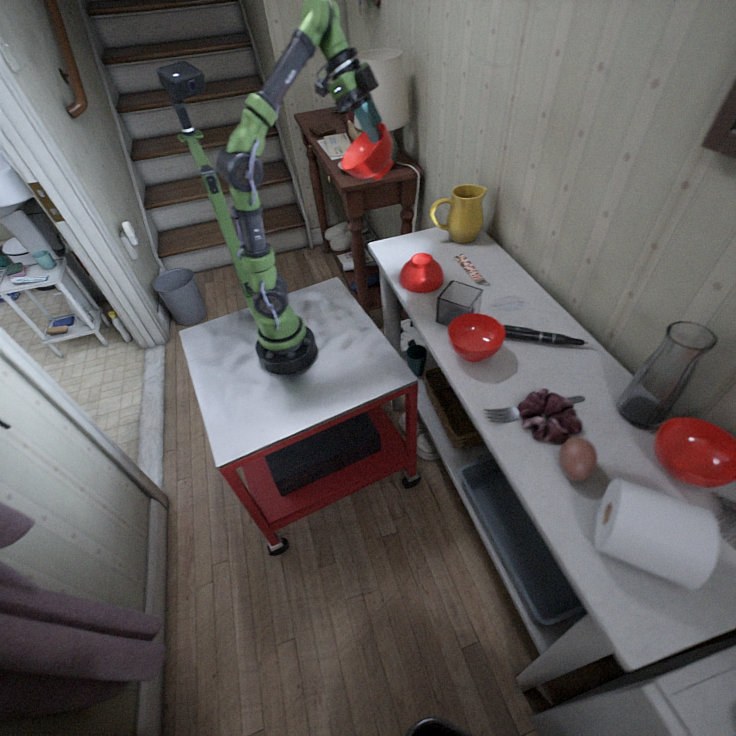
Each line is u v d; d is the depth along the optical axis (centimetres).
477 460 128.8
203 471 170.2
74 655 75.1
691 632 57.6
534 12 88.9
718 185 63.6
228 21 285.7
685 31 62.9
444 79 130.6
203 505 160.3
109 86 258.2
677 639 57.1
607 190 82.8
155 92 275.7
